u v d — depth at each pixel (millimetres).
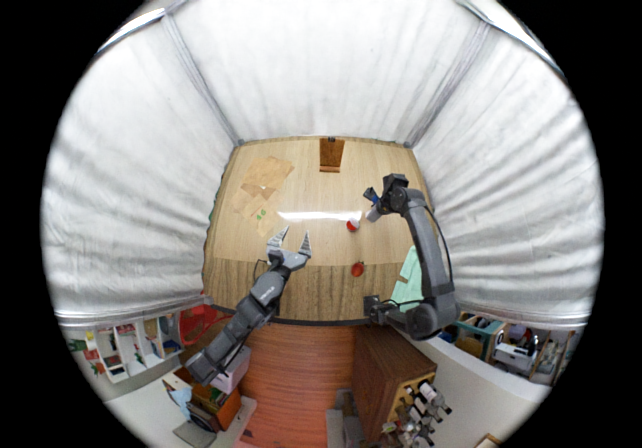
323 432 640
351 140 787
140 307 167
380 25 167
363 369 704
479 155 319
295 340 1185
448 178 531
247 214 636
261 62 330
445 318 148
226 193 675
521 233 166
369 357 670
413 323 194
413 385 358
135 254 200
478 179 347
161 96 176
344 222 633
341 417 701
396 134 741
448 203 548
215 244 593
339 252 595
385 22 150
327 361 1108
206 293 519
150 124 188
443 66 241
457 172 464
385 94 490
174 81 193
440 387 284
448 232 544
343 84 465
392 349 680
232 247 592
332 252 594
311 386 986
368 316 514
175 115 281
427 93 413
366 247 601
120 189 141
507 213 224
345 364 1093
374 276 565
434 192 656
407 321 212
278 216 636
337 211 647
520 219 168
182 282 403
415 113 557
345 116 671
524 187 144
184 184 435
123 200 159
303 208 650
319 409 844
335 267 577
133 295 159
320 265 578
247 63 318
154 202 285
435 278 184
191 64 196
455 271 471
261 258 582
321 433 629
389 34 198
